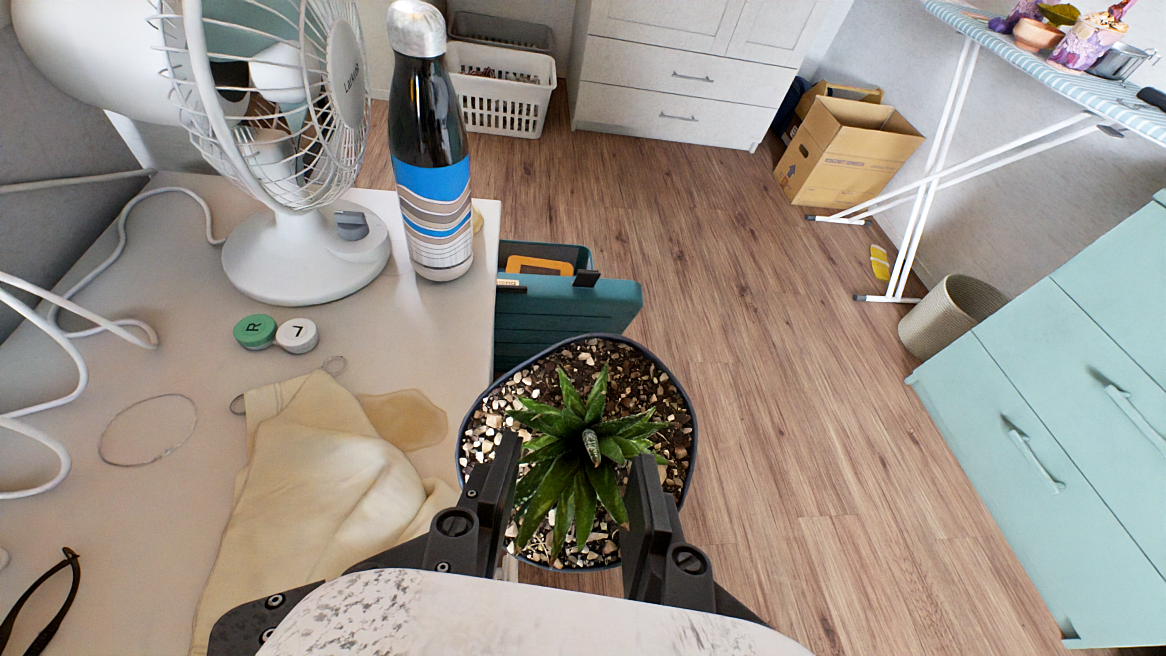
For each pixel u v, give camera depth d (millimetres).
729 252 1810
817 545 1119
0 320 390
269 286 432
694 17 1841
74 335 383
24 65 400
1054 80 1136
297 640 68
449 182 398
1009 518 1180
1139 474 945
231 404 371
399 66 334
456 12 2209
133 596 288
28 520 303
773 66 2019
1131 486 956
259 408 368
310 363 410
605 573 995
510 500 145
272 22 310
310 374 390
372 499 315
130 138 535
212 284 445
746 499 1162
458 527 113
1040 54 1260
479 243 549
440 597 78
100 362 377
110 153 489
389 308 464
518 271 1297
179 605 289
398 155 376
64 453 303
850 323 1668
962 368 1318
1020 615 1099
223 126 266
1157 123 1016
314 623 71
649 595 118
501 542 137
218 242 467
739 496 1164
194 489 331
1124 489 966
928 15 1954
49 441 293
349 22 356
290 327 411
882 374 1531
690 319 1535
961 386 1319
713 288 1656
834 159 1949
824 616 1019
